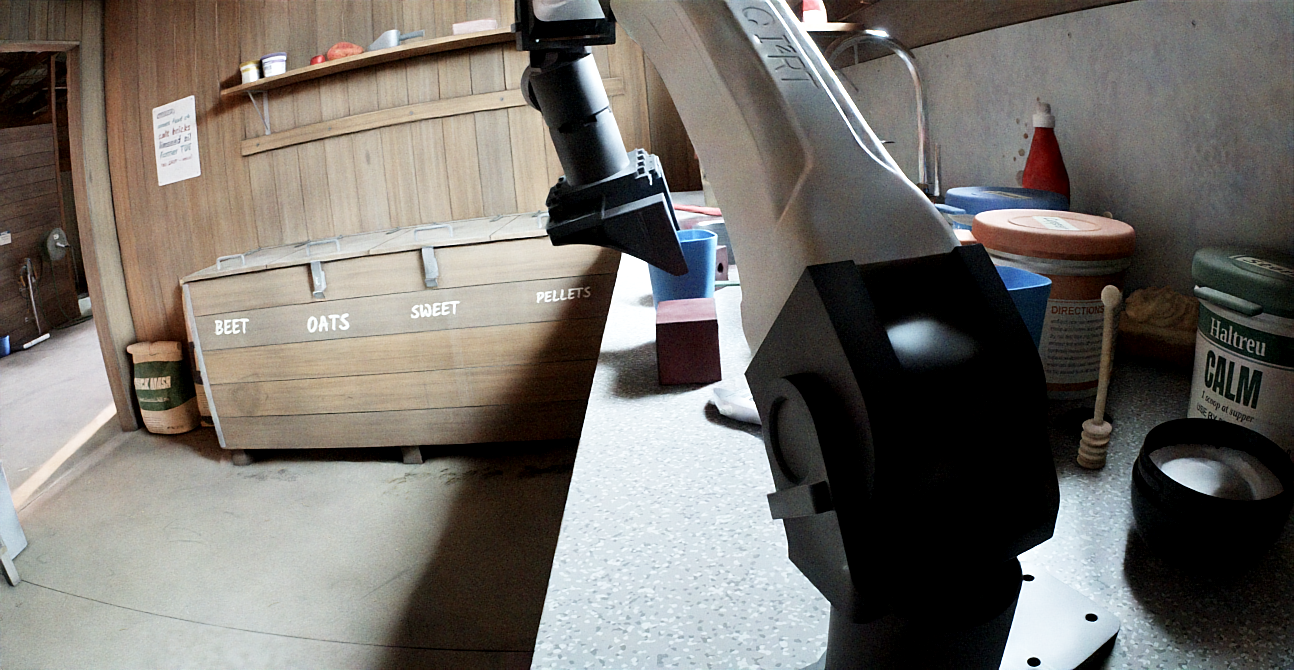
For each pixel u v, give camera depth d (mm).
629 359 640
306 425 2484
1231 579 229
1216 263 312
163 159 2787
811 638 268
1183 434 303
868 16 1559
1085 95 721
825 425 178
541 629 289
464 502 2254
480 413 2458
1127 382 469
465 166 2831
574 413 2454
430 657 1503
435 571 1864
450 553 1955
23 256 5796
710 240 628
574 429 2471
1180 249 576
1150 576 253
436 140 2800
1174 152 561
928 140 1157
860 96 1730
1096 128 711
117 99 2690
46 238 6155
